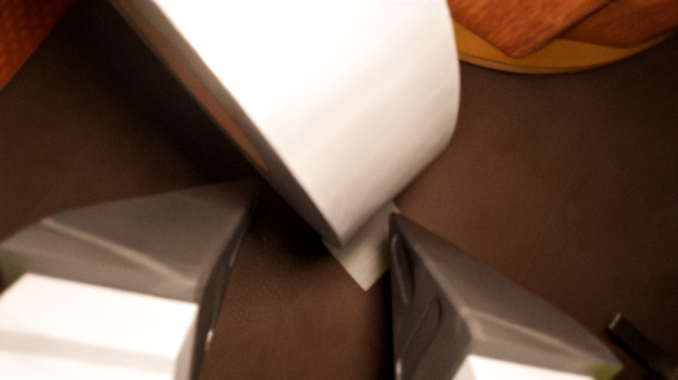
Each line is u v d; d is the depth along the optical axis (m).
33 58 0.140
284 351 0.146
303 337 0.148
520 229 0.168
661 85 0.189
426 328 0.072
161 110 0.146
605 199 0.177
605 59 0.171
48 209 0.136
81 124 0.141
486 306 0.063
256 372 0.144
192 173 0.146
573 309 0.169
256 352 0.144
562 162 0.175
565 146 0.176
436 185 0.163
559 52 0.167
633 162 0.182
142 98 0.146
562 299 0.169
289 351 0.146
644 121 0.186
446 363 0.060
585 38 0.166
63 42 0.142
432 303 0.072
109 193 0.140
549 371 0.057
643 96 0.187
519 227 0.168
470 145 0.168
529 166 0.172
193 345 0.055
